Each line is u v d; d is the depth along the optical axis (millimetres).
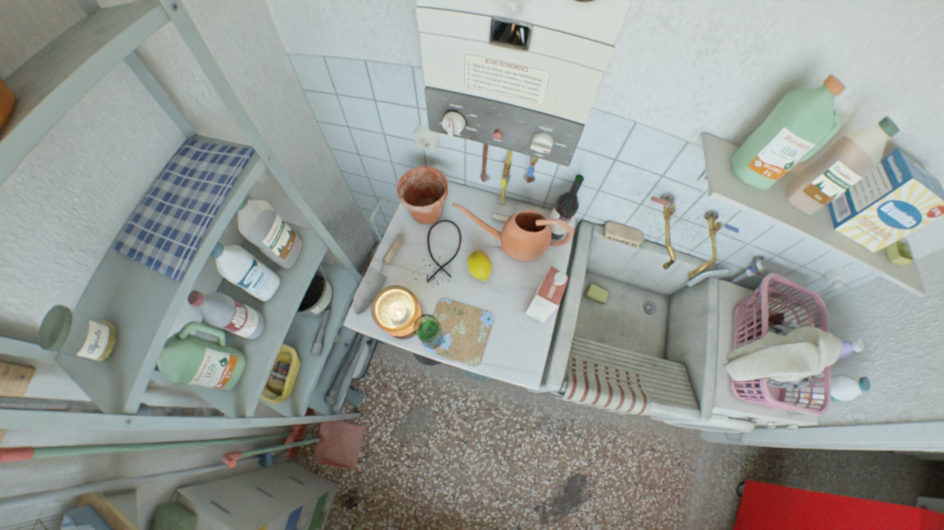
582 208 1114
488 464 1521
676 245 1120
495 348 943
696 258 1122
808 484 1422
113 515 374
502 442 1576
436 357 920
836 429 791
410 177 1046
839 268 861
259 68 731
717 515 1383
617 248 1165
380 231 1812
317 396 1287
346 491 1392
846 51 374
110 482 415
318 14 672
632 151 824
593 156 889
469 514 1396
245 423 661
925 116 365
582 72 454
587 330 1286
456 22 433
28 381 287
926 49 285
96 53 206
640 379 977
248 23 627
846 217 552
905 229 470
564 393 949
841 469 1445
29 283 296
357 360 1385
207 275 768
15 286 273
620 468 1529
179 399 699
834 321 976
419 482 1454
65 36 242
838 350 723
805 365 666
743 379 773
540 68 470
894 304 713
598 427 1629
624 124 757
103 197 419
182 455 706
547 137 580
